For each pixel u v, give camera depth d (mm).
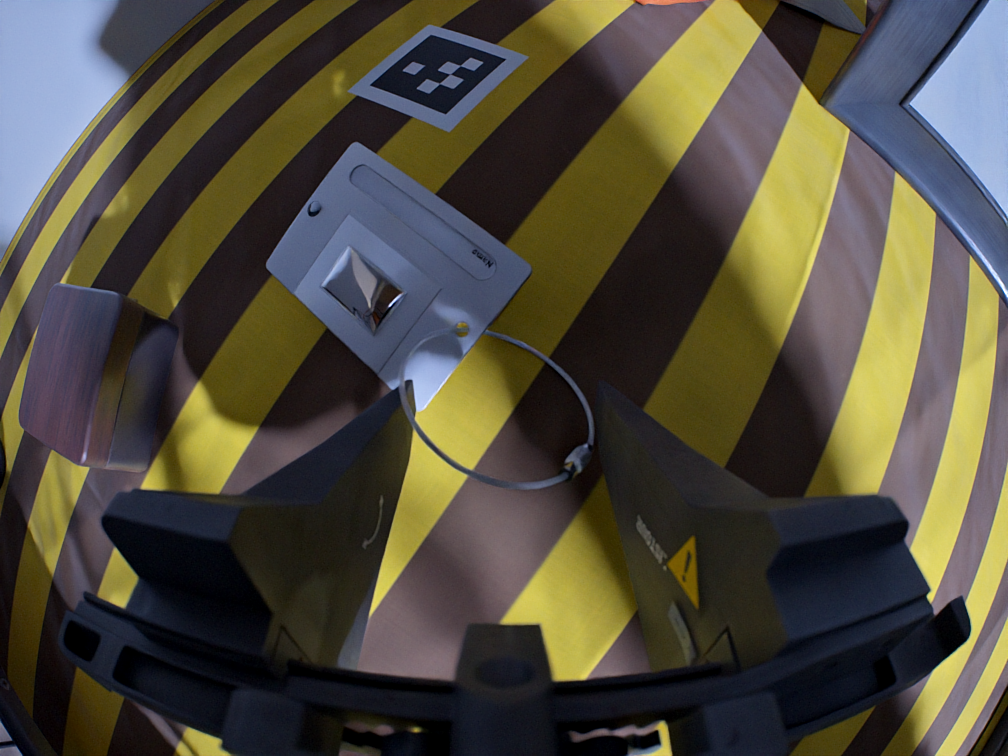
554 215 155
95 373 107
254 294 150
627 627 125
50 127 154
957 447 133
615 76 171
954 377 140
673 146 162
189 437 139
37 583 121
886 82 131
